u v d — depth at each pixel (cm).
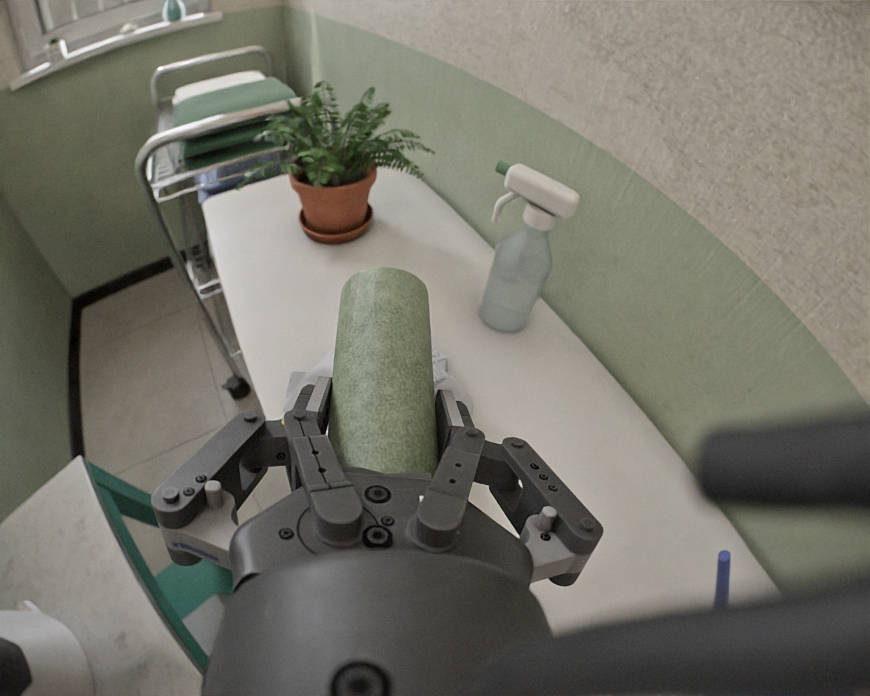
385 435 14.5
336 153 42.1
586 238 41.3
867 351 18.3
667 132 27.6
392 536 9.0
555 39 32.0
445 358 38.4
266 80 72.8
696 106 24.1
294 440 11.4
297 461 10.7
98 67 71.5
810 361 23.2
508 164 34.2
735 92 20.7
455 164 56.4
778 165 20.5
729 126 22.6
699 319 32.4
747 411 30.2
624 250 37.4
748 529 32.6
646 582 29.7
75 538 28.1
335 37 72.1
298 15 85.4
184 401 112.3
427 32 47.3
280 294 44.9
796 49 14.9
